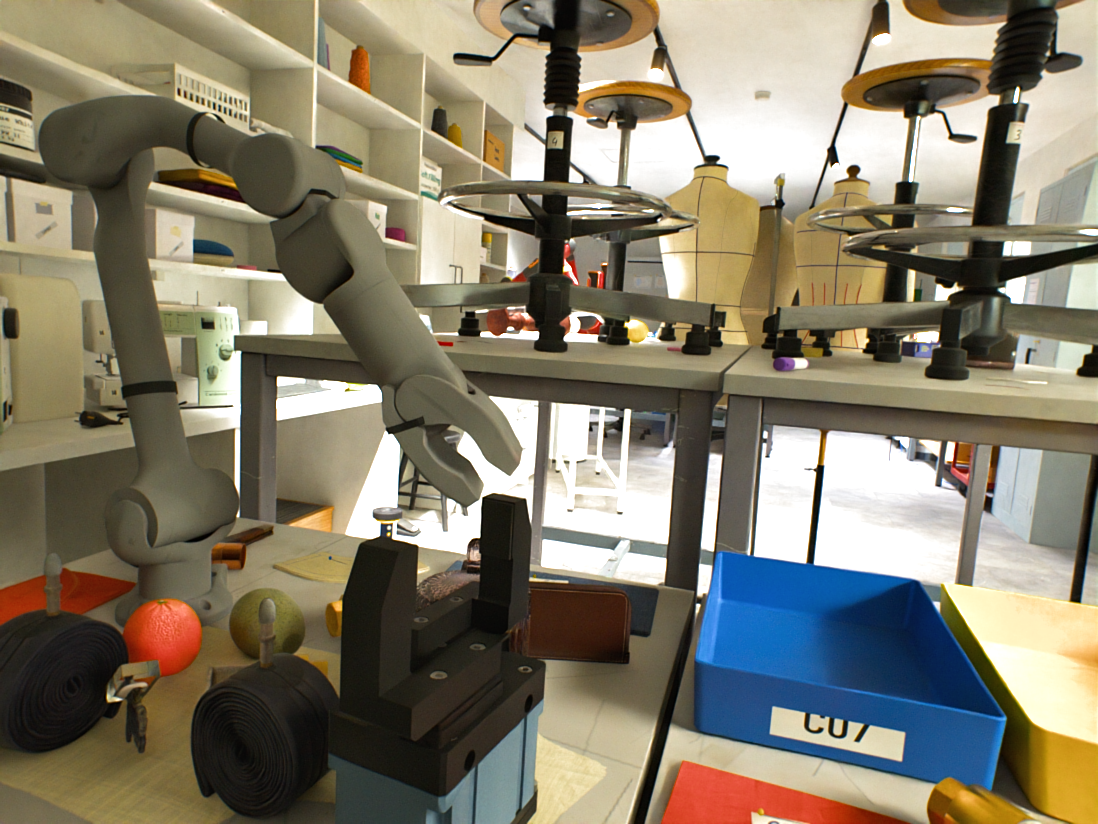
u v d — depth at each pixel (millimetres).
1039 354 4092
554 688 634
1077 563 3036
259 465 1120
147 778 484
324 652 673
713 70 4504
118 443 1654
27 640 496
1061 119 5209
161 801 464
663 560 3334
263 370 1104
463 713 381
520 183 1215
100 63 2319
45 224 1905
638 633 750
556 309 1138
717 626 778
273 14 2892
